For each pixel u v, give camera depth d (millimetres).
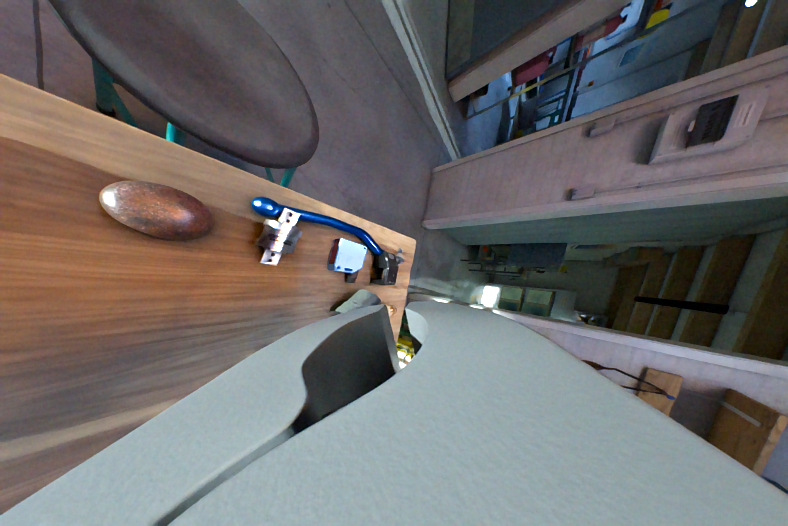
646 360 872
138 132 99
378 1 947
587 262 3877
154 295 115
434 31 1315
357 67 936
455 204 1532
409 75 1220
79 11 183
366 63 969
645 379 861
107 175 94
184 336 129
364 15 907
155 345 120
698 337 1764
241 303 151
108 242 99
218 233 131
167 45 222
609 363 949
